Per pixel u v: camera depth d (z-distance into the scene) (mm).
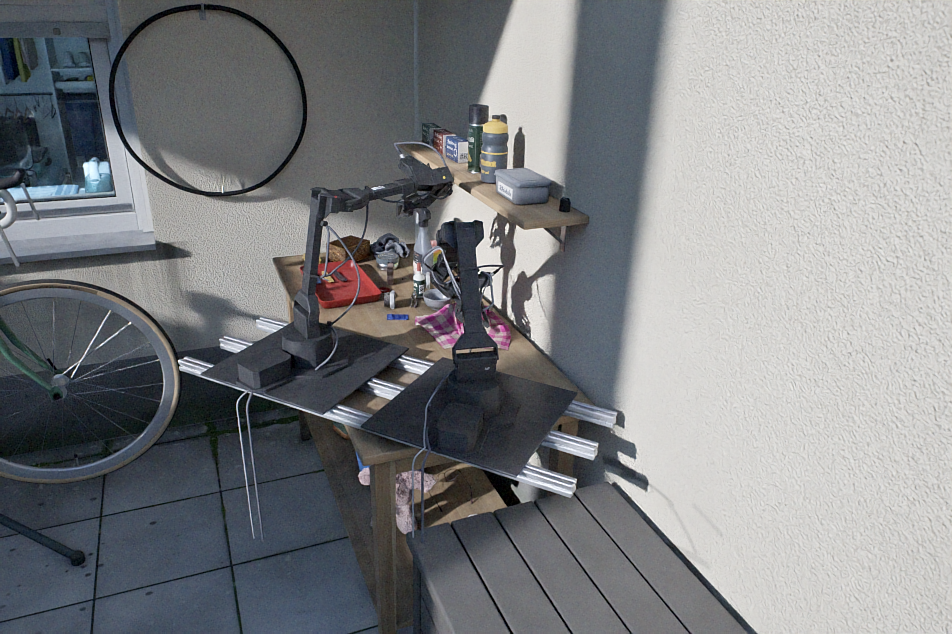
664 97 1416
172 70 2468
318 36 2608
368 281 2424
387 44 2714
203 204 2685
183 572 2263
